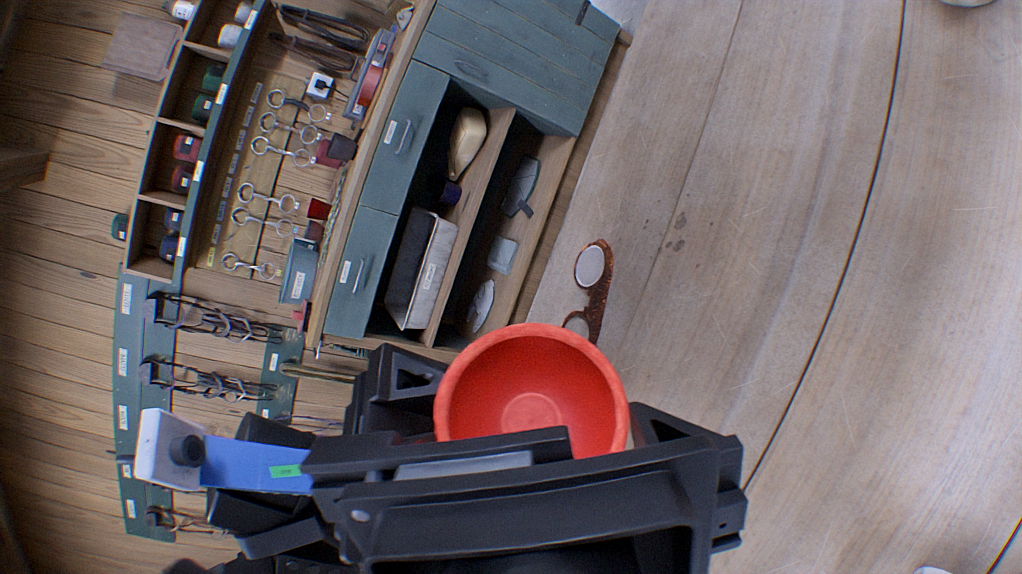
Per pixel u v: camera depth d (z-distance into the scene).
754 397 0.267
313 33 1.516
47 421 1.294
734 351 0.287
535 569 0.090
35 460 1.262
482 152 1.678
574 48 1.572
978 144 0.165
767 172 0.289
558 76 1.581
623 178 0.415
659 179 0.376
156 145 1.238
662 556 0.121
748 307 0.285
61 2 0.863
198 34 1.228
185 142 1.247
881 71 0.220
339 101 1.670
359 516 0.113
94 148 1.190
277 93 1.517
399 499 0.111
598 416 0.190
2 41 0.611
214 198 1.520
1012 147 0.146
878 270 0.215
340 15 1.540
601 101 1.760
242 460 0.204
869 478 0.193
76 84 1.053
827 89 0.254
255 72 1.442
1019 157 0.143
